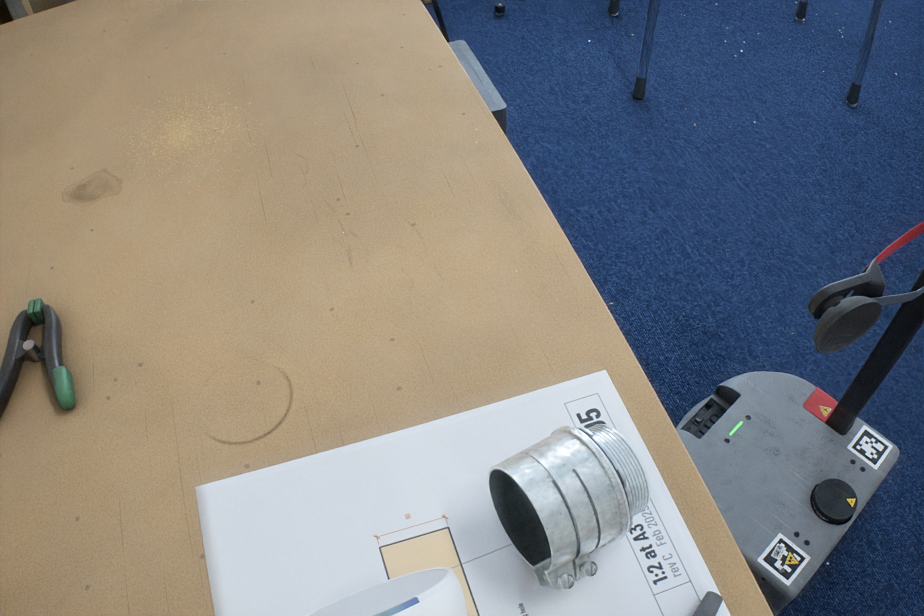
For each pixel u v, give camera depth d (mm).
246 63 817
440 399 527
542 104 1963
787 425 1151
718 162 1785
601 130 1882
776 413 1167
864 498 1064
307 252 624
